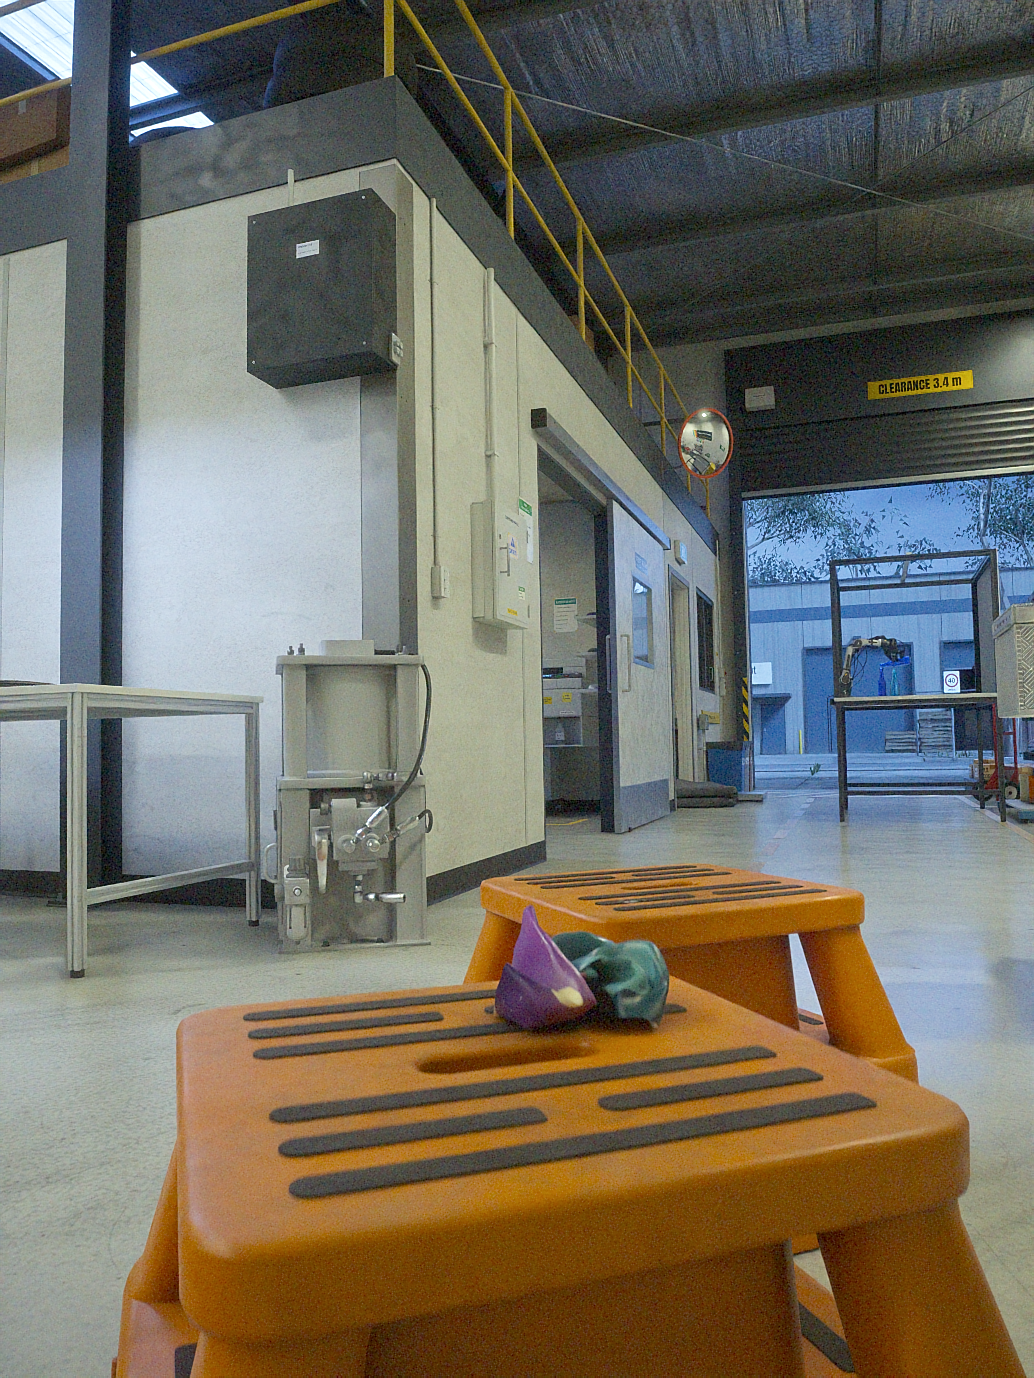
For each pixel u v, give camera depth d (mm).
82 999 2305
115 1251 1126
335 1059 609
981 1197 1219
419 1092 543
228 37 6514
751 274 10367
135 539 3895
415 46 6492
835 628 7026
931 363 10961
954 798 9314
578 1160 453
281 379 3607
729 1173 441
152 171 3945
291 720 2863
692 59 6871
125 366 3951
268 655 3669
